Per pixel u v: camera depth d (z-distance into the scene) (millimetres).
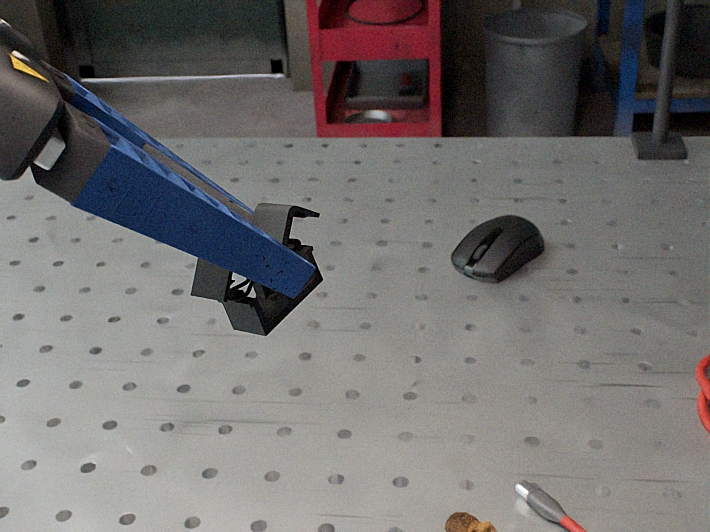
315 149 1259
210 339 901
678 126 3055
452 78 3433
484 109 3266
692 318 886
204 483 737
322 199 1134
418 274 979
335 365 855
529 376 826
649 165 1163
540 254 999
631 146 1212
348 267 998
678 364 829
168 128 3280
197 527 698
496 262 952
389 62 3319
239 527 696
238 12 3538
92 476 750
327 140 1281
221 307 947
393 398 811
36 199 1178
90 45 3653
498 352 858
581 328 886
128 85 3670
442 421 783
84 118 311
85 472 767
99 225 1110
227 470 748
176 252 1046
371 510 703
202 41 3608
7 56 285
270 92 3520
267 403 815
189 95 3540
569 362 840
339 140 1279
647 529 672
